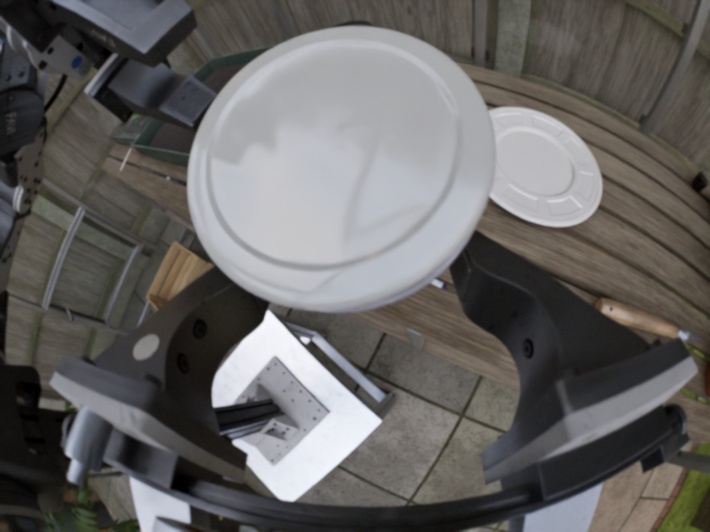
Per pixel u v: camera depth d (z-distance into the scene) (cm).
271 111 5.6
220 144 5.8
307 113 5.4
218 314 7.7
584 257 32.5
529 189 37.4
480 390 97.6
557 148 38.4
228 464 5.4
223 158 5.7
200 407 6.0
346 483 95.3
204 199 5.6
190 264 153.1
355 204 5.1
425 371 105.7
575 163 36.0
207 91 9.1
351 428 62.1
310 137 5.4
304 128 5.4
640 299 27.5
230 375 74.1
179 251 161.2
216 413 46.1
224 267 5.4
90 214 94.5
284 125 5.5
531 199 36.2
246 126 5.7
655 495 42.4
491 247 8.1
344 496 93.0
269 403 66.3
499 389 95.6
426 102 5.0
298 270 5.1
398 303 37.4
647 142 34.1
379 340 114.7
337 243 5.1
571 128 39.9
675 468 42.8
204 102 9.2
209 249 5.5
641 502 45.6
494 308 7.5
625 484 56.3
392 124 5.1
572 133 37.4
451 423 95.8
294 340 73.4
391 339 113.4
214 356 7.8
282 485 59.5
